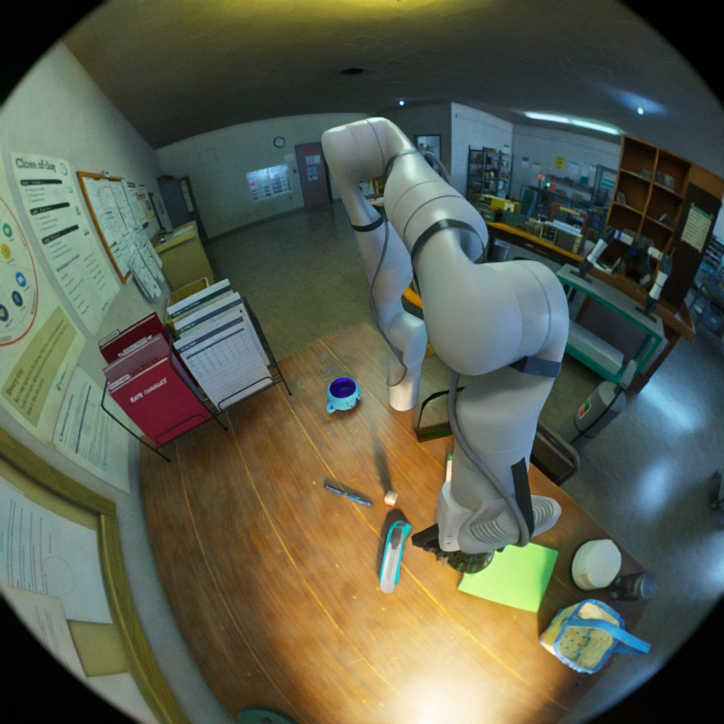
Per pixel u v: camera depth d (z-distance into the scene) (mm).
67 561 145
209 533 502
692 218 577
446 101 4061
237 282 3414
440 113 4487
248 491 605
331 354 990
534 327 123
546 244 1785
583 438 1010
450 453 654
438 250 144
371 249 390
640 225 1028
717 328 1418
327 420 773
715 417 848
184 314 642
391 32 1182
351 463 663
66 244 535
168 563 410
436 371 1881
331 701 176
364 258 420
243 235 5562
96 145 748
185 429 671
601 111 1737
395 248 392
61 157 387
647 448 1039
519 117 4296
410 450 676
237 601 369
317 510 567
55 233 448
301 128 5256
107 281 917
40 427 268
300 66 1890
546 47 809
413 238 176
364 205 332
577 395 1532
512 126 5460
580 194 5091
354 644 303
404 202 182
